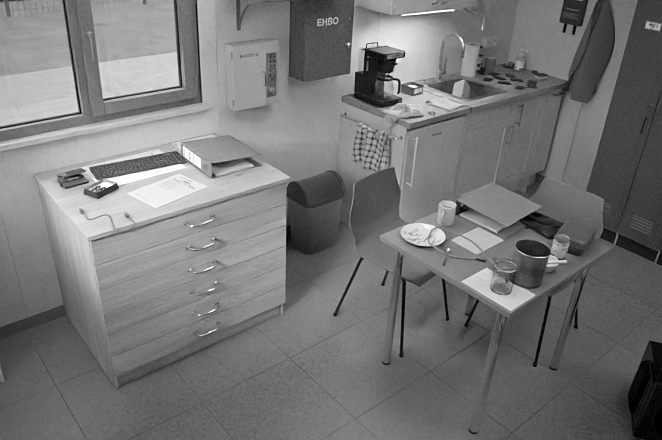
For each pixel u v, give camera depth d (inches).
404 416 104.90
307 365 115.21
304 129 147.67
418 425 103.21
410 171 144.43
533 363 117.69
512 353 121.06
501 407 107.77
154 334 106.55
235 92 126.13
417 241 101.37
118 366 104.08
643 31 139.59
